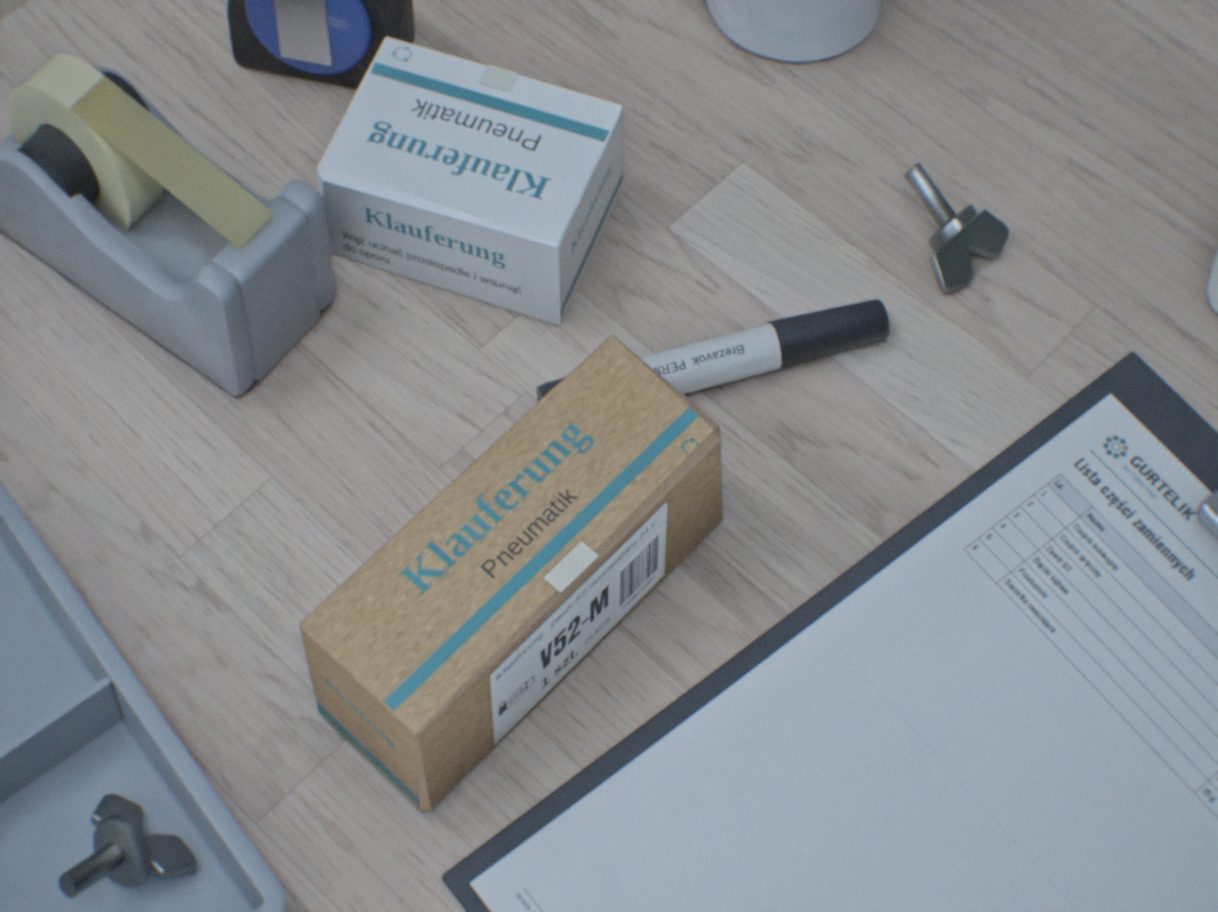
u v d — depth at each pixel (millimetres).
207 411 858
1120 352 875
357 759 778
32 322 881
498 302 883
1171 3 981
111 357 872
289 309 857
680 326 881
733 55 960
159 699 790
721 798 766
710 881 749
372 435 852
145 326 870
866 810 764
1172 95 950
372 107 885
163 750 745
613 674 797
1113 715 784
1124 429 850
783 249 902
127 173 855
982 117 942
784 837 758
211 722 785
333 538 827
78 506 834
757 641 801
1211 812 763
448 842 761
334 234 890
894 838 758
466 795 771
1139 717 783
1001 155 930
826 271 896
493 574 758
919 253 901
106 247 856
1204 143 935
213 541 826
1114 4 980
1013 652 798
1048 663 795
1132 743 778
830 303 887
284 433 852
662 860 753
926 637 801
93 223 858
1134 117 943
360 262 898
